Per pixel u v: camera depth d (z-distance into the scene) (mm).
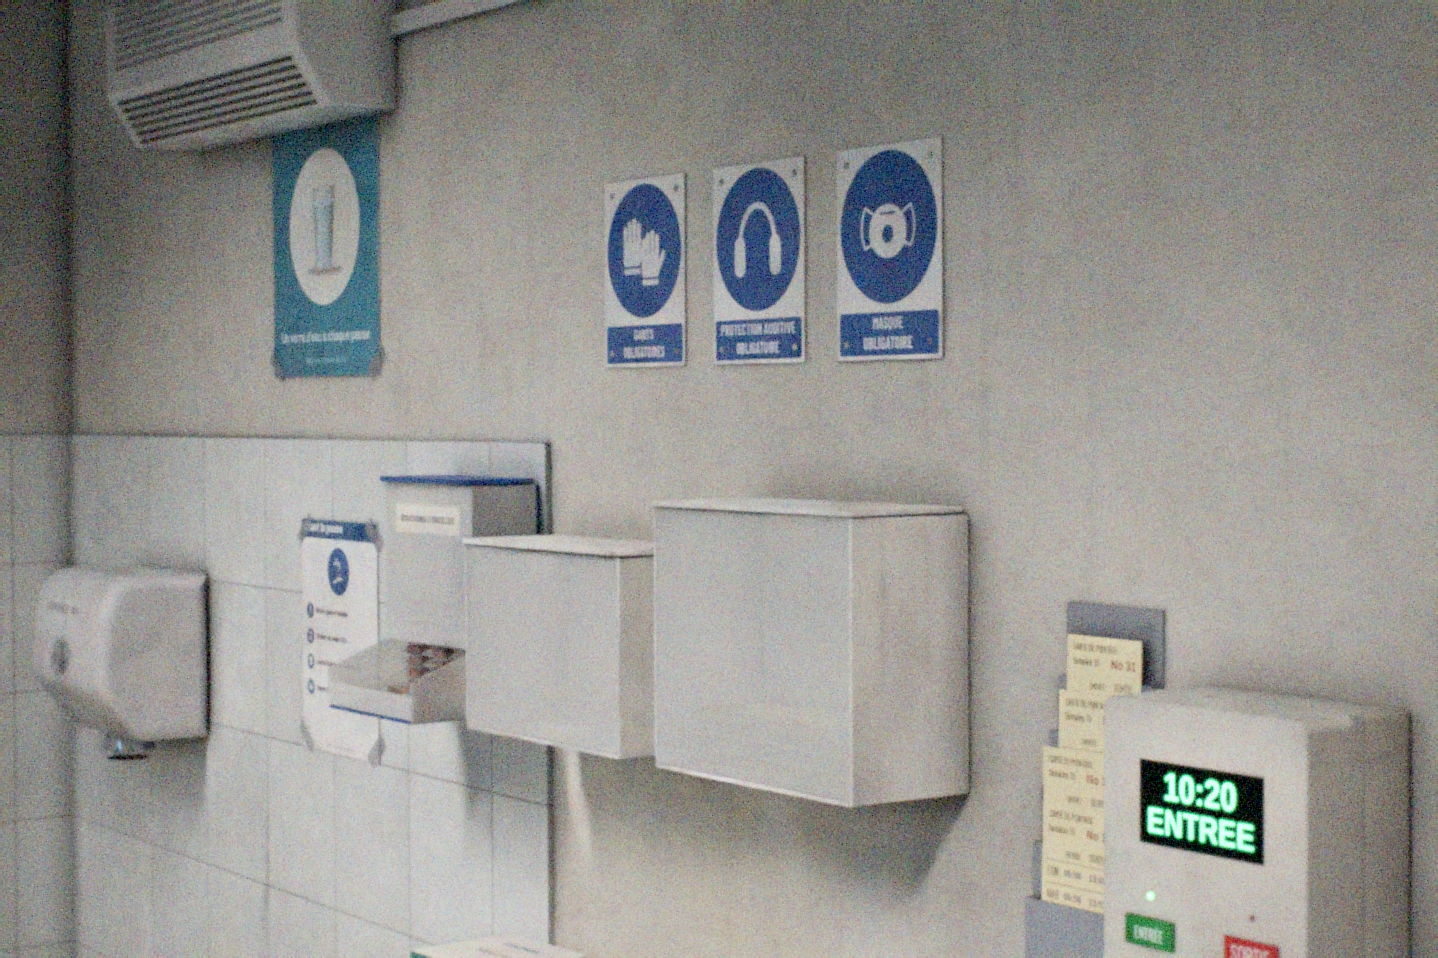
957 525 2162
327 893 3199
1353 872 1748
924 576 2142
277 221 3294
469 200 2880
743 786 2456
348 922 3151
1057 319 2075
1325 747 1728
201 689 3471
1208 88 1931
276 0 2976
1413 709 1781
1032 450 2104
